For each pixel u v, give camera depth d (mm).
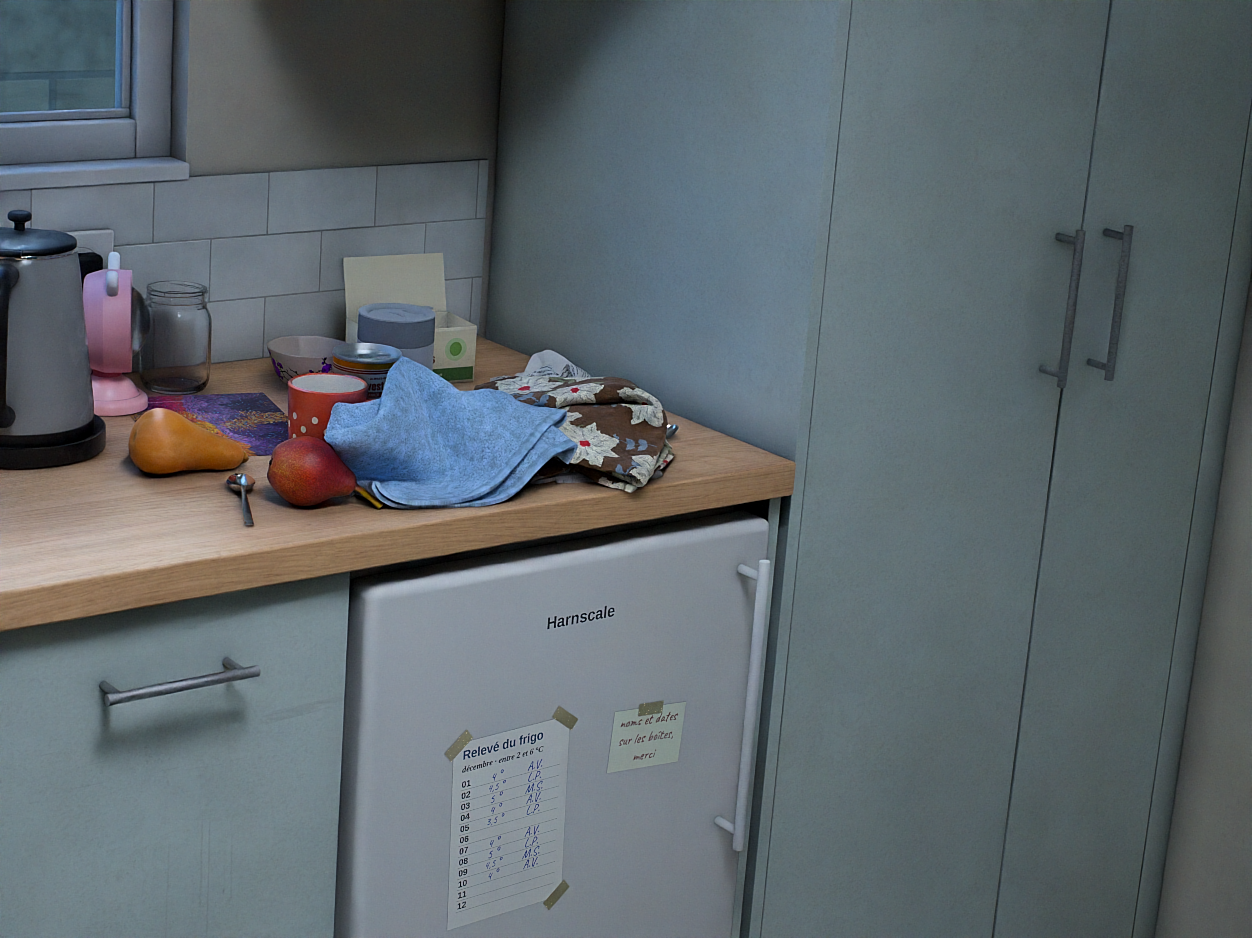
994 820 3207
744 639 2815
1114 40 2955
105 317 2714
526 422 2599
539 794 2684
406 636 2516
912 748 3070
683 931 2881
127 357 2736
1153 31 2993
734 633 2803
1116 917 3429
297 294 3048
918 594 3001
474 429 2569
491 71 3148
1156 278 3119
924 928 3177
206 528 2421
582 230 3063
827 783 2991
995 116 2865
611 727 2725
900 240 2823
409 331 2795
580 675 2676
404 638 2515
